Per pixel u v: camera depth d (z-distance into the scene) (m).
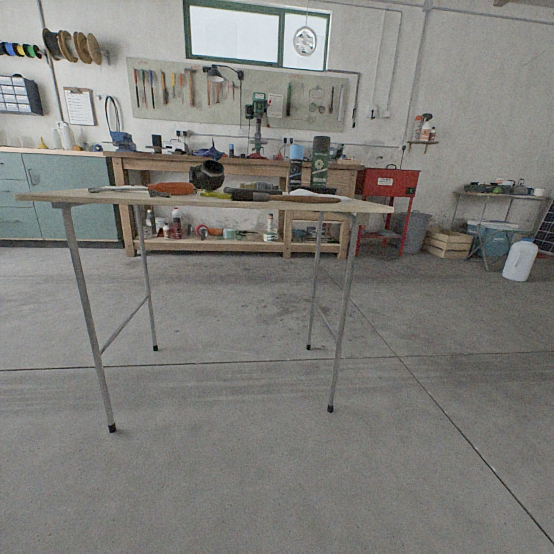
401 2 2.566
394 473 0.726
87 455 0.734
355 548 0.573
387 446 0.799
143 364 1.093
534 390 1.052
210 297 1.720
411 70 2.787
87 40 2.232
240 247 2.550
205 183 0.935
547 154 3.252
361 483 0.698
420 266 2.590
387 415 0.906
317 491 0.675
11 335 1.239
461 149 3.116
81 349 1.165
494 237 3.010
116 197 0.538
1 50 2.295
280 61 2.675
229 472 0.709
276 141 2.869
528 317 1.654
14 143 2.614
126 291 1.749
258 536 0.585
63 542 0.561
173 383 1.001
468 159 3.164
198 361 1.125
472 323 1.548
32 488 0.653
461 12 2.653
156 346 1.171
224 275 2.113
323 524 0.611
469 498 0.676
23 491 0.646
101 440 0.777
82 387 0.963
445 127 3.015
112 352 1.155
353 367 1.133
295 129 2.850
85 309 0.665
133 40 2.454
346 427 0.855
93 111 2.599
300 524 0.609
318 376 1.072
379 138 2.975
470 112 2.991
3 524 0.585
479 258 2.988
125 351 1.166
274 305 1.653
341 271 2.337
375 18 2.604
